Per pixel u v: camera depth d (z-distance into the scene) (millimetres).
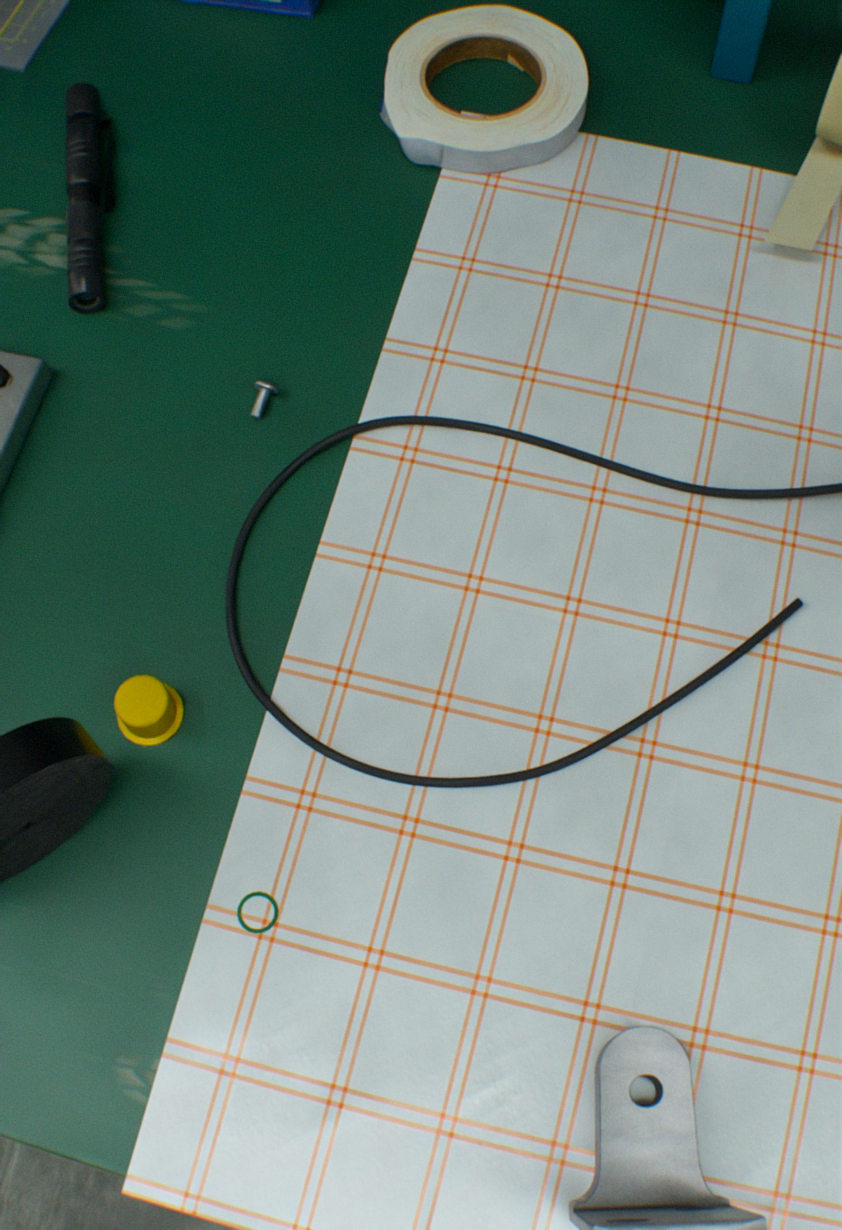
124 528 501
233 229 554
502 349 525
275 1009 430
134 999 434
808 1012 425
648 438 508
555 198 554
